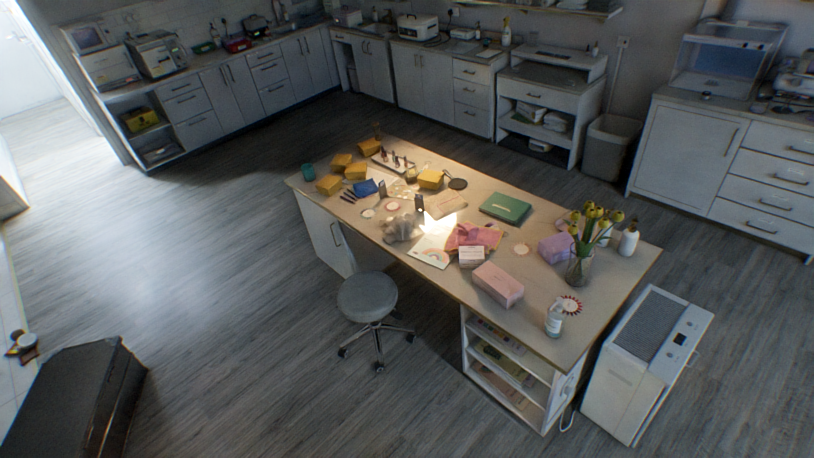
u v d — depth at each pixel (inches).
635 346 66.66
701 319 68.37
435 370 93.94
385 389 91.93
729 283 102.07
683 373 86.68
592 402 77.87
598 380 73.05
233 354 103.80
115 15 163.77
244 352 103.86
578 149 143.04
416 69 170.93
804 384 82.15
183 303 119.14
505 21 145.76
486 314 67.18
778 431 76.49
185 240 141.34
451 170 99.73
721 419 79.17
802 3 93.64
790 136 91.91
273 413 90.84
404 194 94.58
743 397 81.69
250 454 84.79
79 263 138.80
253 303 115.91
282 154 178.89
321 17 204.67
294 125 199.20
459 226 83.11
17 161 206.10
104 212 160.89
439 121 180.78
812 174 92.57
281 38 188.95
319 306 112.22
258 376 98.23
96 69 155.61
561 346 61.30
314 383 95.11
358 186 98.02
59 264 139.68
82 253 142.77
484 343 82.33
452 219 86.03
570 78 134.34
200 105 177.70
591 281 69.66
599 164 136.25
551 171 146.06
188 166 180.88
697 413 80.48
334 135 186.42
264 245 134.33
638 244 74.65
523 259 75.24
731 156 102.38
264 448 85.36
